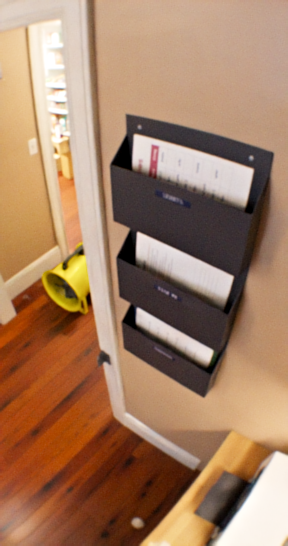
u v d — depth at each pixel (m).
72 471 1.711
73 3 0.567
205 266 0.806
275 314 0.752
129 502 1.572
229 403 1.092
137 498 1.591
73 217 3.626
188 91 0.579
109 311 1.208
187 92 0.582
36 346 2.396
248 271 0.738
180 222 0.701
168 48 0.543
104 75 0.672
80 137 0.815
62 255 3.053
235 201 0.637
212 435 1.323
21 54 1.804
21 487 1.603
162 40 0.538
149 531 1.432
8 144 2.105
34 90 2.029
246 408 1.044
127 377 1.509
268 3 0.377
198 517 0.925
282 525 0.740
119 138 0.759
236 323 0.856
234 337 0.890
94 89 0.706
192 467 1.695
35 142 2.281
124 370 1.483
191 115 0.609
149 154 0.712
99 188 0.884
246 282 0.760
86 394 2.115
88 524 1.459
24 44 1.775
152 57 0.576
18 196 2.389
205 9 0.448
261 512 0.788
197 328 0.863
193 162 0.655
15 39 1.700
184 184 0.693
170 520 0.923
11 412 1.987
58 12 0.612
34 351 2.362
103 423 1.961
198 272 0.828
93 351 2.372
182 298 0.835
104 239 0.999
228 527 0.767
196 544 0.844
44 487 1.619
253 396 0.982
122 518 1.495
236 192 0.627
